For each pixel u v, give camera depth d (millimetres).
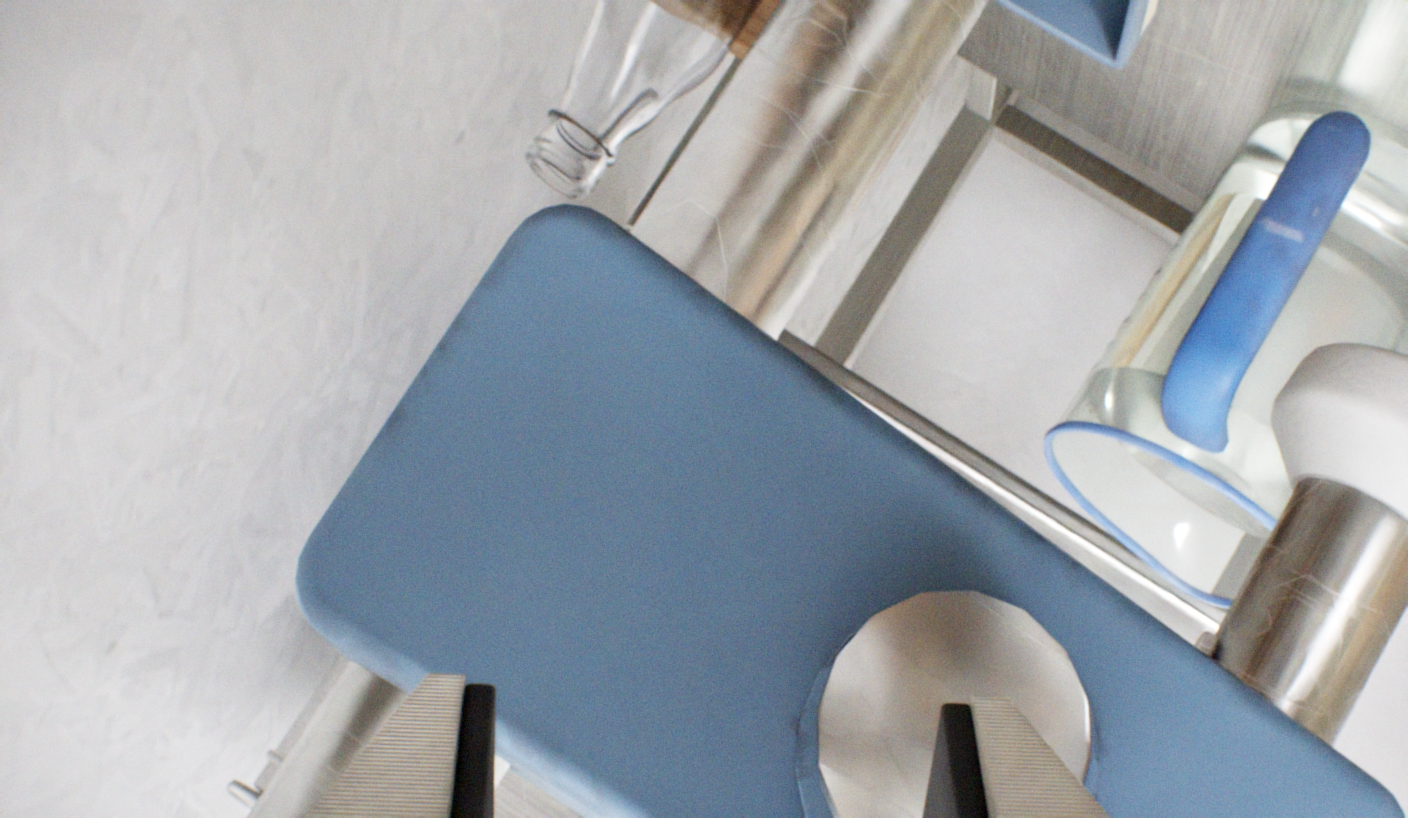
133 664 1047
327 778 284
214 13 810
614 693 278
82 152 776
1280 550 295
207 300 923
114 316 858
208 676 1143
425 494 287
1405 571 292
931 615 251
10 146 734
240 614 1139
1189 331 684
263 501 1090
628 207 1386
